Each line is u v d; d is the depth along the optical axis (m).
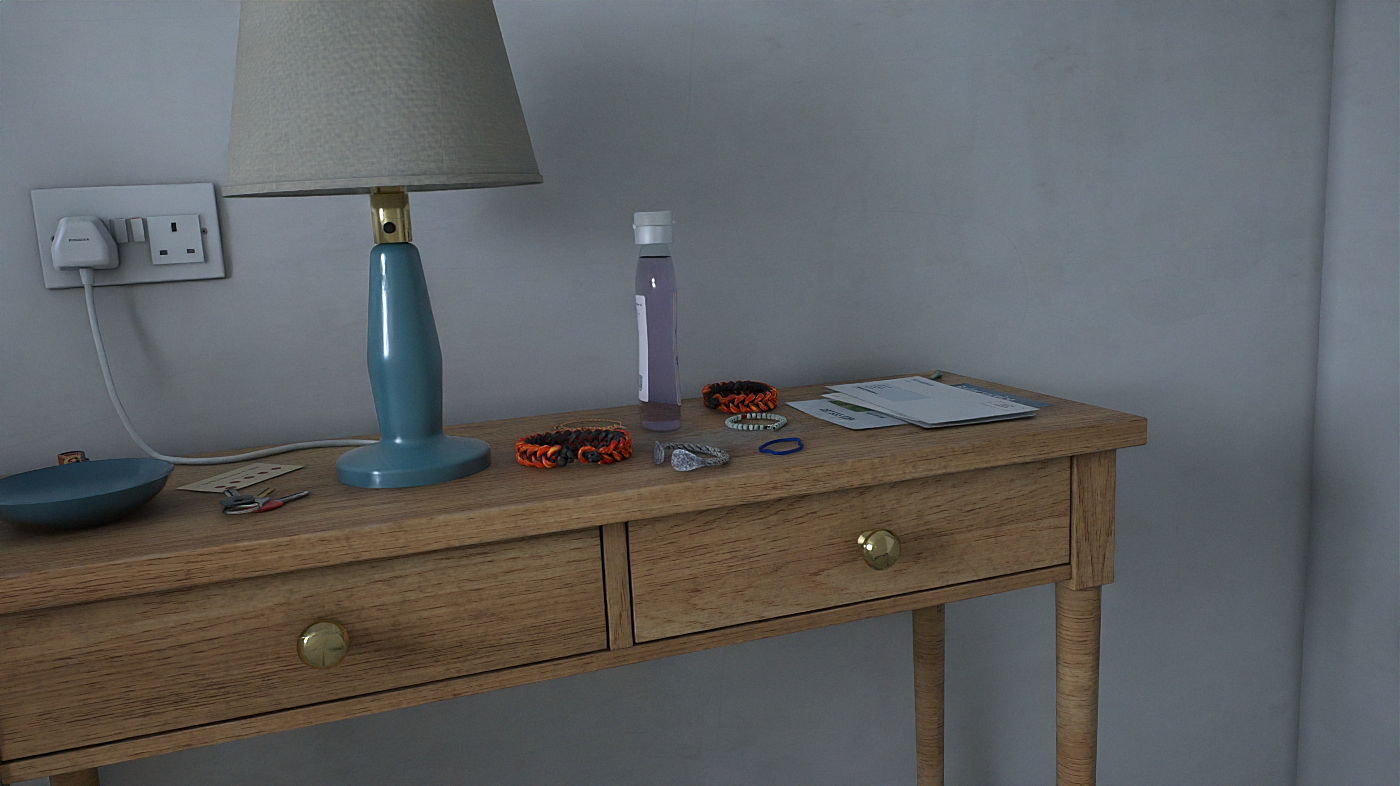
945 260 1.259
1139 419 0.949
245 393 1.024
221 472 0.917
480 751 1.156
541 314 1.109
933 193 1.241
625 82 1.103
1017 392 1.096
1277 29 1.372
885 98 1.203
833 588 0.894
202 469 0.932
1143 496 1.410
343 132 0.740
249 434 1.031
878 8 1.184
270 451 0.971
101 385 0.982
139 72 0.956
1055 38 1.265
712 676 1.236
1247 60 1.363
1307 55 1.394
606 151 1.106
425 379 0.863
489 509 0.765
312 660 0.729
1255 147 1.388
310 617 0.755
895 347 1.254
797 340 1.210
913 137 1.222
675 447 0.900
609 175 1.111
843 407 1.063
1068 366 1.340
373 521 0.745
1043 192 1.290
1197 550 1.455
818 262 1.205
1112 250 1.336
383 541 0.742
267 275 1.016
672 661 1.216
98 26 0.941
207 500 0.826
